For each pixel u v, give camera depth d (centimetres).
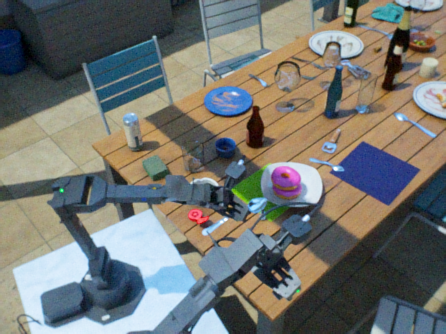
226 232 146.2
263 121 187.8
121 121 311.8
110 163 172.3
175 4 424.0
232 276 79.4
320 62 220.3
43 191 265.0
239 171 118.2
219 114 191.9
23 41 366.9
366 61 220.0
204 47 383.4
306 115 190.2
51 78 352.5
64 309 129.0
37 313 134.2
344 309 207.3
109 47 366.0
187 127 186.0
